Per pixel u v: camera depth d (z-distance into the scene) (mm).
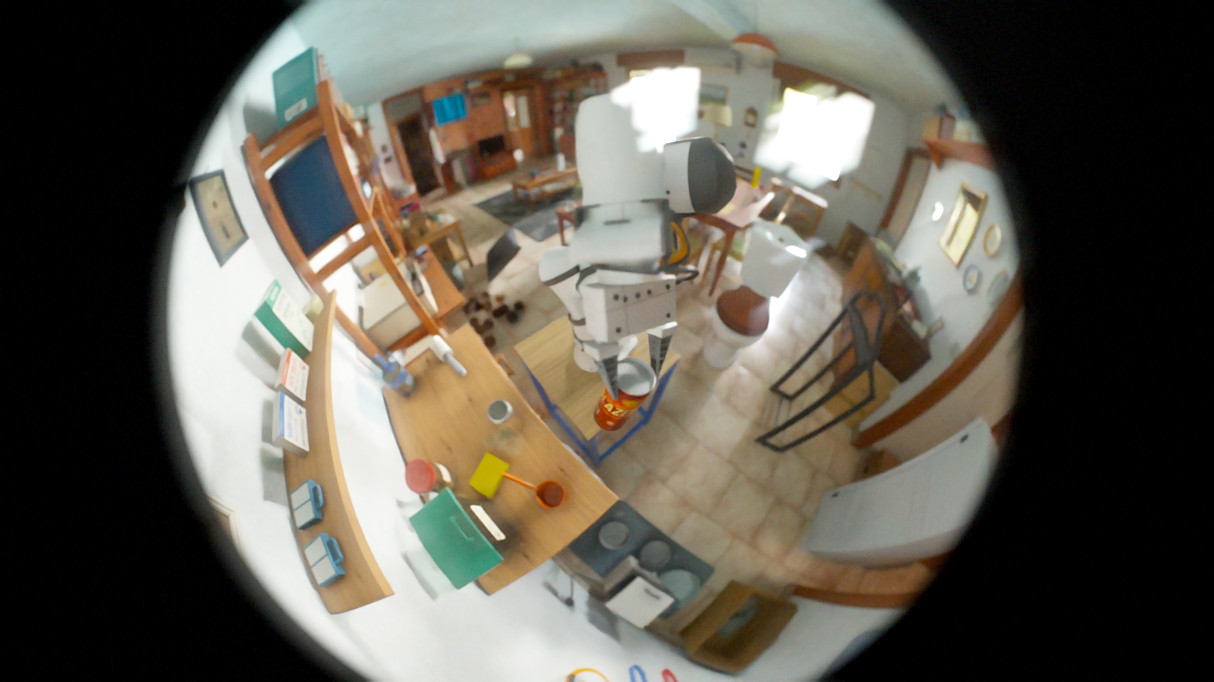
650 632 465
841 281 2184
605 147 177
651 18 1371
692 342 1721
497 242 2282
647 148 177
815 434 831
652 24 1553
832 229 2534
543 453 571
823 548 489
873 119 1005
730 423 1294
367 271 1030
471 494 482
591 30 1870
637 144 174
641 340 844
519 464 549
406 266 991
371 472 345
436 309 941
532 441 593
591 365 753
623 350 809
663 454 1217
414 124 5477
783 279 1285
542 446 584
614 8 1177
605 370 243
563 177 3369
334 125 258
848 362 1110
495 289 2195
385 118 2608
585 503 483
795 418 872
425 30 814
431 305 908
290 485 94
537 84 4332
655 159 185
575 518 457
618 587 588
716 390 1454
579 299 589
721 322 1293
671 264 208
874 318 949
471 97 3625
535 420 634
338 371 453
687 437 1270
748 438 1211
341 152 327
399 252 1277
